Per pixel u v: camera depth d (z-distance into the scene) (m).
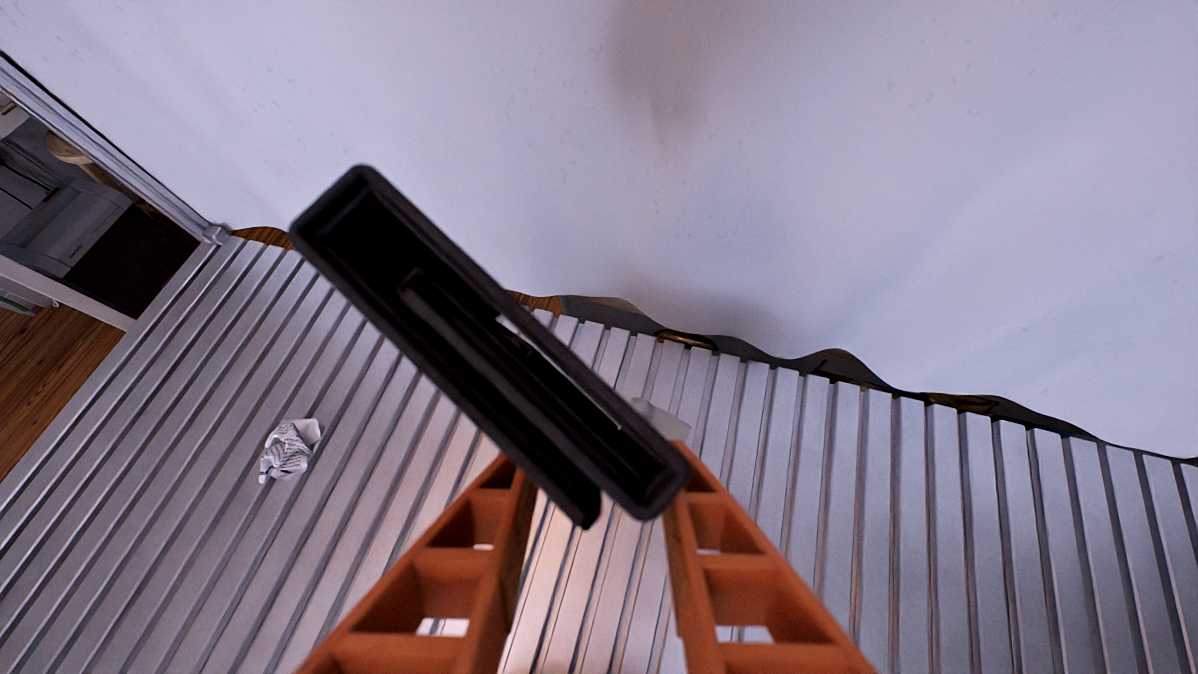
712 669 0.061
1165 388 0.369
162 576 0.424
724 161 0.289
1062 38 0.194
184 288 0.577
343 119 0.390
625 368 0.511
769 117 0.257
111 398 0.508
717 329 0.499
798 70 0.232
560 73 0.288
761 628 0.386
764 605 0.081
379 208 0.093
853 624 0.395
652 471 0.086
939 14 0.202
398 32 0.282
